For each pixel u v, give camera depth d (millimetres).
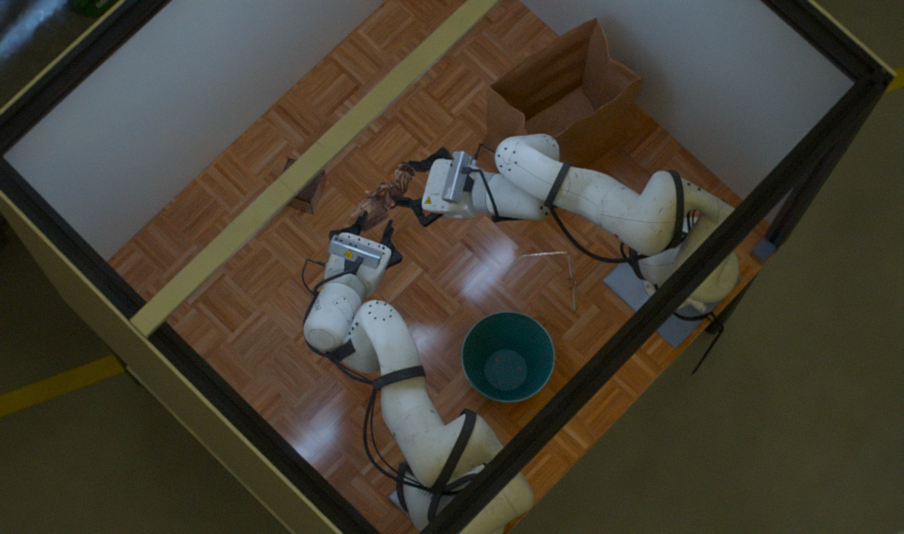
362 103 2797
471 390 3622
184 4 3055
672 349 3650
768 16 3027
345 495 3560
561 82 3688
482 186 3221
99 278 2731
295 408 3607
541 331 3553
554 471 3578
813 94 3118
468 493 2647
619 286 3673
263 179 3740
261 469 2838
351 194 3733
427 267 3692
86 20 3598
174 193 3709
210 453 4094
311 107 3785
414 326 3657
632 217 3062
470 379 3556
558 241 3710
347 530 2630
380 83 2807
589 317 3667
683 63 3449
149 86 3197
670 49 3446
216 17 3206
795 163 2806
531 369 3618
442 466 2932
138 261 3688
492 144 3713
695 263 2750
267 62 3575
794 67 3096
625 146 3770
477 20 2840
